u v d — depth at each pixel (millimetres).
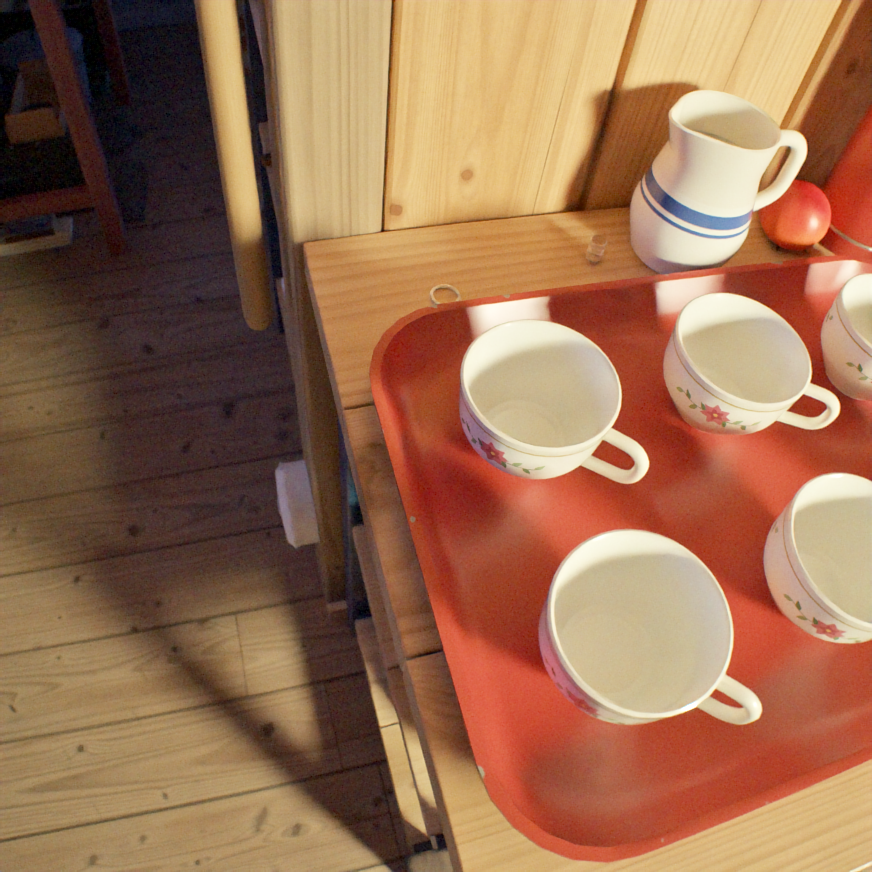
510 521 377
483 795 300
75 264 1534
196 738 1002
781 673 337
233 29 384
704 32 427
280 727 1023
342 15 363
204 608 1119
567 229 520
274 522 1217
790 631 350
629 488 394
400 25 379
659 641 330
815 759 294
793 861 287
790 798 304
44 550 1148
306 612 1130
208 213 1657
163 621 1100
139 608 1108
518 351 394
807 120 513
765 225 520
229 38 386
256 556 1178
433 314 423
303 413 692
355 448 398
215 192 1703
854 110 514
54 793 935
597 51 425
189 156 1783
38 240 1532
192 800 951
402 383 416
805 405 439
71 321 1438
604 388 371
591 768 307
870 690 333
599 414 376
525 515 380
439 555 351
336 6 358
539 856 286
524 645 339
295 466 886
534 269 492
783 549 319
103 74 1985
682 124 452
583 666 327
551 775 304
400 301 464
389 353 407
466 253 496
